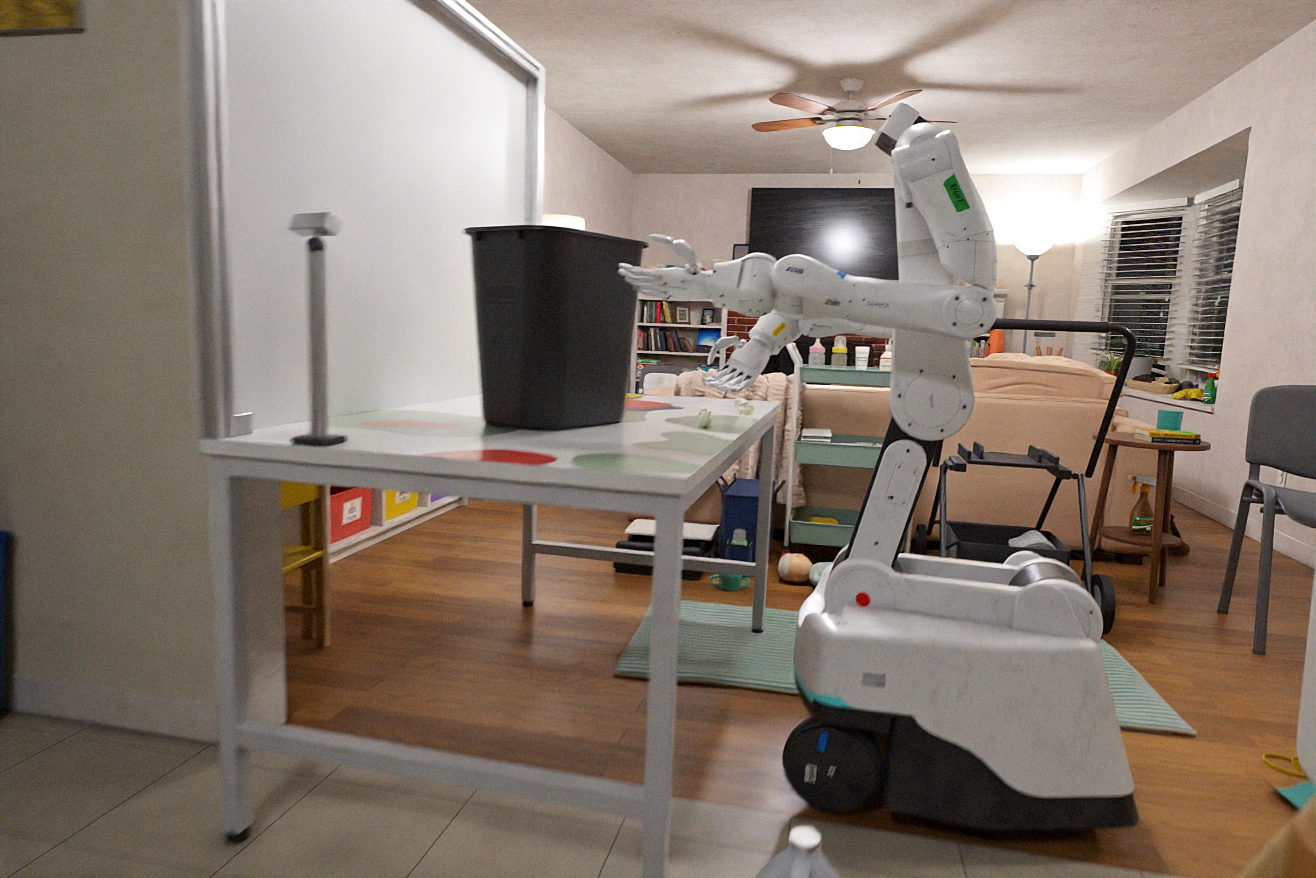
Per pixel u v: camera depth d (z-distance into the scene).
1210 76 4.736
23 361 1.776
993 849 1.519
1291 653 2.566
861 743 1.562
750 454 3.503
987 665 1.497
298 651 2.288
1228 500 4.397
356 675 2.150
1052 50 4.415
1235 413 4.386
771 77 5.072
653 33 4.392
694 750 1.834
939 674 1.507
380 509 3.402
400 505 3.595
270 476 1.338
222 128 1.302
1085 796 1.496
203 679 1.780
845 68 4.846
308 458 1.305
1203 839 1.575
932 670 1.509
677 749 1.836
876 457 3.162
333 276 1.663
